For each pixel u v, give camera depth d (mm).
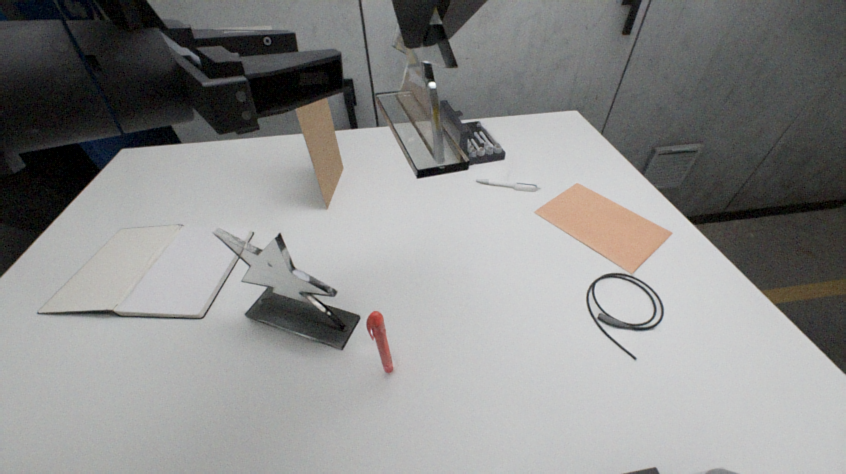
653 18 984
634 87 1127
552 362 457
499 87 1061
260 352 472
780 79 1186
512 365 455
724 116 1262
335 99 1015
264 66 193
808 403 417
